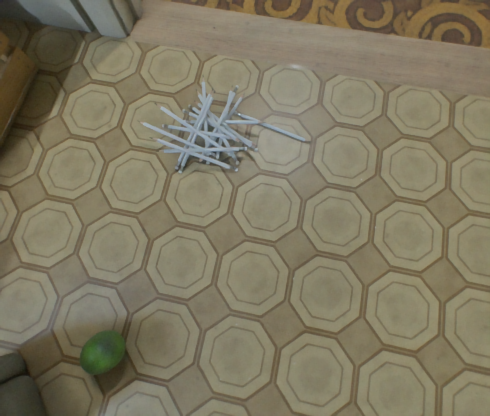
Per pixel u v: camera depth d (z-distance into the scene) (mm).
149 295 486
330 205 514
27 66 561
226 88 575
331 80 574
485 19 599
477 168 524
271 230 506
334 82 573
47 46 609
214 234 507
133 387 453
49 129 563
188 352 463
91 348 379
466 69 567
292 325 469
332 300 477
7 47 523
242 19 609
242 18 611
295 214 512
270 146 544
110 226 515
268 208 516
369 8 613
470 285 477
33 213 524
